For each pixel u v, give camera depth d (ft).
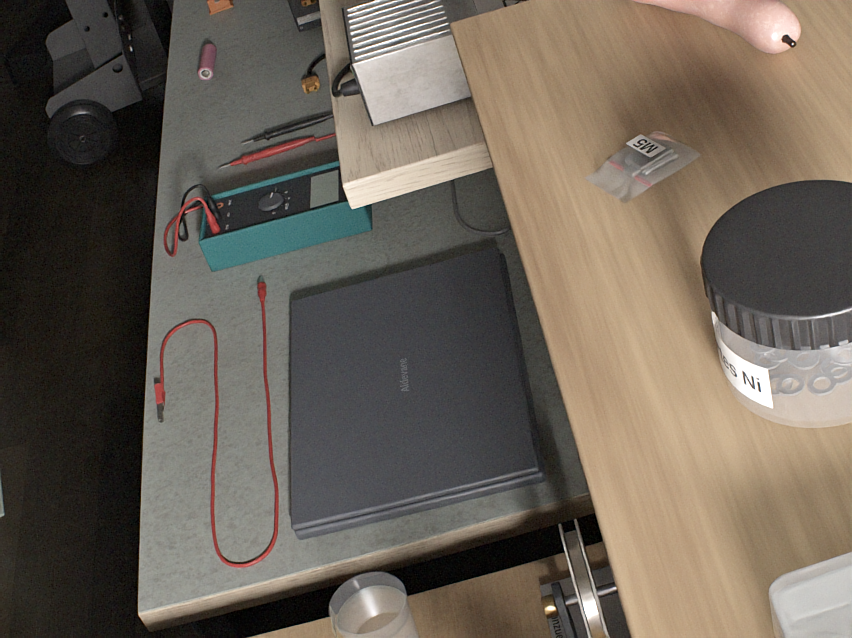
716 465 1.491
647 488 1.493
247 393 4.553
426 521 3.920
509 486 3.901
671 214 1.843
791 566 1.359
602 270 1.793
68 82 12.092
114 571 7.884
